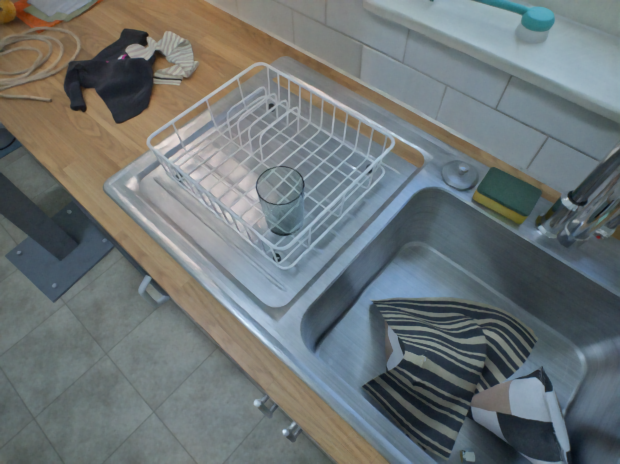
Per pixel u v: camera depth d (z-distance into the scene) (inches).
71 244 66.50
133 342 59.44
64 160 30.75
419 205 29.83
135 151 31.02
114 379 56.70
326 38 33.93
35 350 59.14
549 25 23.82
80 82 35.27
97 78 35.20
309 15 33.49
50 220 60.82
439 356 24.15
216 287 24.72
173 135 31.59
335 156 30.31
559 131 25.29
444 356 24.49
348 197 27.48
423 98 31.10
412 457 19.72
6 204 53.85
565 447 21.91
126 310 62.10
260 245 24.08
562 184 27.67
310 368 22.10
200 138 31.76
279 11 35.66
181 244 26.44
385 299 30.80
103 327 60.75
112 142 31.60
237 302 24.23
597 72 23.11
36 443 52.63
